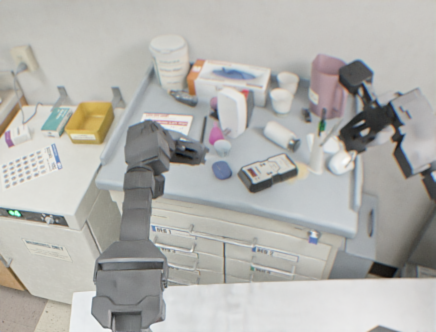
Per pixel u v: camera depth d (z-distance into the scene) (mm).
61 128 1576
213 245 1292
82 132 1479
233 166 1110
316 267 1177
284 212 1021
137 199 677
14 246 1790
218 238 1200
